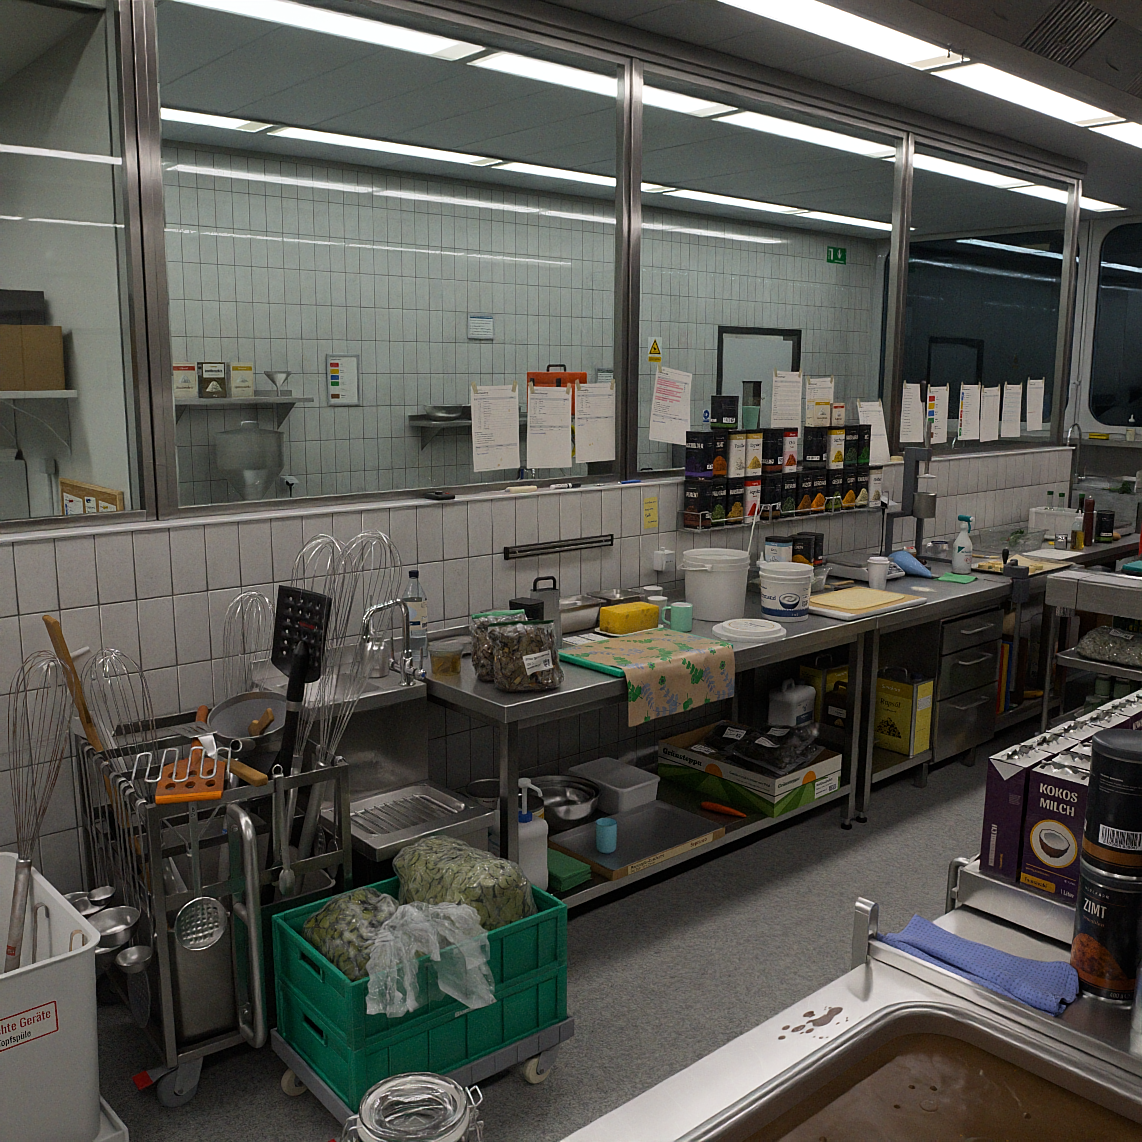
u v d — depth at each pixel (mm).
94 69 3083
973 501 6028
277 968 2664
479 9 3621
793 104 4737
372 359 7070
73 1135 2292
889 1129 1332
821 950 3443
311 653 2840
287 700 2842
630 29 4034
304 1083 2583
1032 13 4227
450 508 3743
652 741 4574
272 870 2694
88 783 2892
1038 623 6028
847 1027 1487
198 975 2652
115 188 3076
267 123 5594
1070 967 1586
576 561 4155
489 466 3953
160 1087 2641
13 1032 2166
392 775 3284
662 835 3765
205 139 6046
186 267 6203
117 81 2969
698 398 9118
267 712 2726
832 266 10050
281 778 2667
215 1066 2840
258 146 6243
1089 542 5991
